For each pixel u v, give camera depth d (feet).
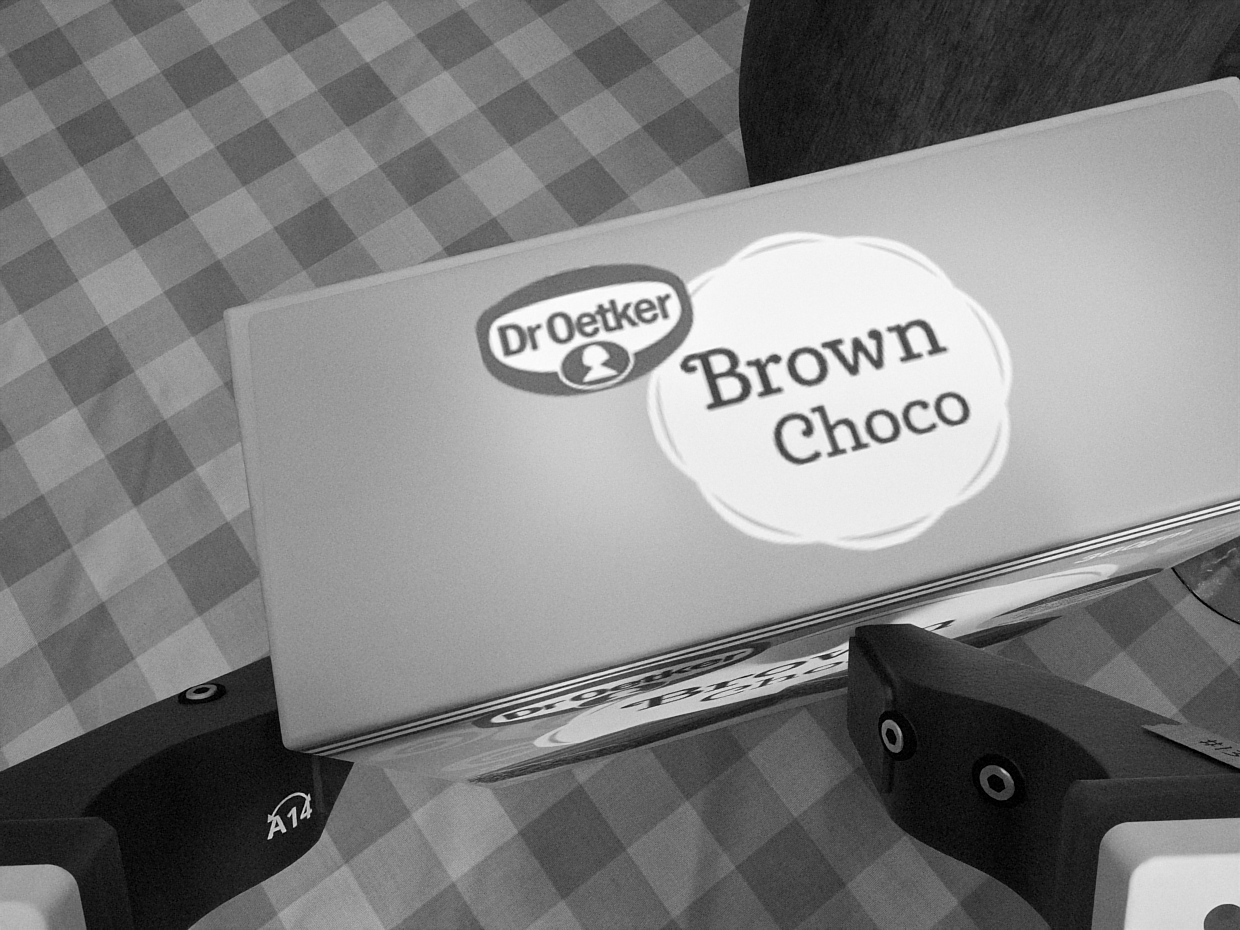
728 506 0.383
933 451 0.390
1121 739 0.330
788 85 0.814
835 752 0.918
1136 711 0.353
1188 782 0.241
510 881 0.883
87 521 1.006
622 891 0.879
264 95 1.194
